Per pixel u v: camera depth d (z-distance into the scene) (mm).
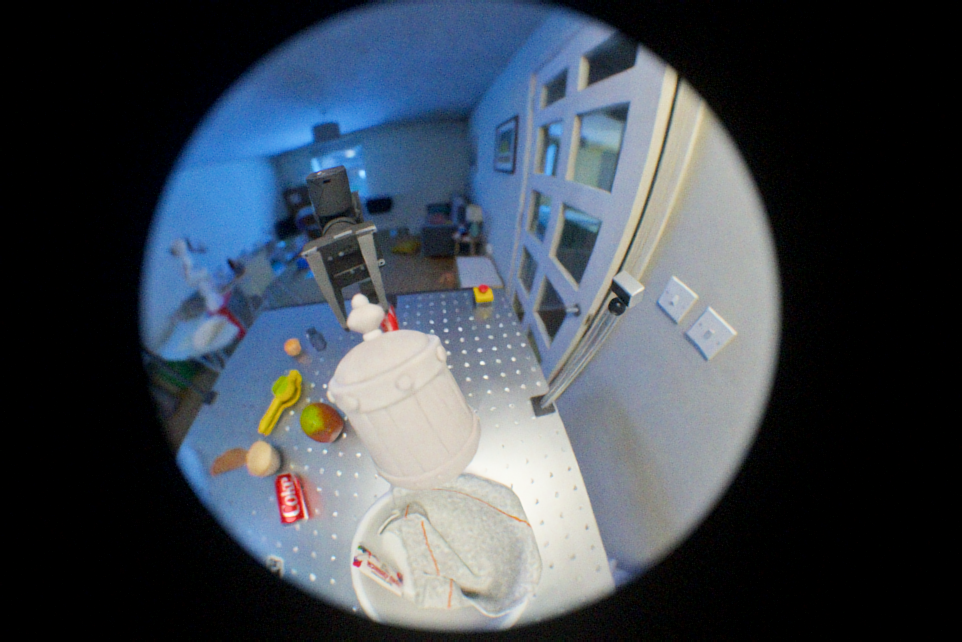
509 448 396
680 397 289
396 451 158
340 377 168
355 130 2557
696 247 247
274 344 606
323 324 704
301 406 440
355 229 213
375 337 210
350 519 249
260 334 641
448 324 713
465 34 523
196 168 992
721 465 142
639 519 284
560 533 230
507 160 1297
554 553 199
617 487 419
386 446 158
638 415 417
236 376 466
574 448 731
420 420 167
